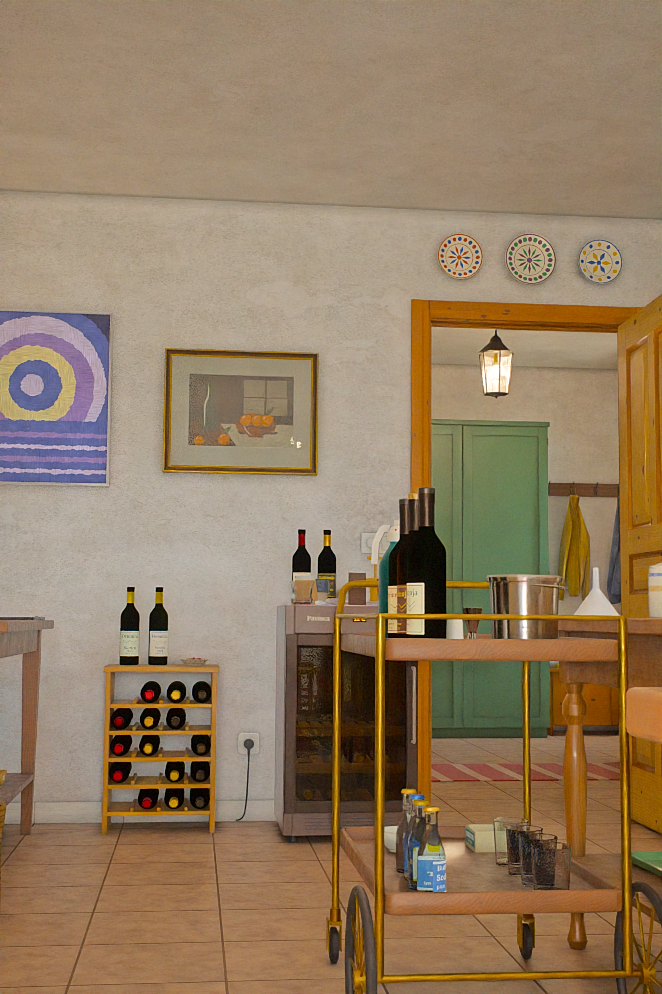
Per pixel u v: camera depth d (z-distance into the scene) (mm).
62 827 4775
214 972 2843
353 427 5152
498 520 8589
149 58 3871
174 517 5036
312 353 5113
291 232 5200
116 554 4997
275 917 3366
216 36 3721
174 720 4640
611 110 4238
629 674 2684
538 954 3018
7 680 4905
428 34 3698
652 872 2893
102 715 4932
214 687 4719
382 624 2291
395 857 2727
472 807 5355
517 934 2993
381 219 5248
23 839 4515
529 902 2266
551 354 8887
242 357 5089
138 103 4209
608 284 5333
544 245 5296
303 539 4921
